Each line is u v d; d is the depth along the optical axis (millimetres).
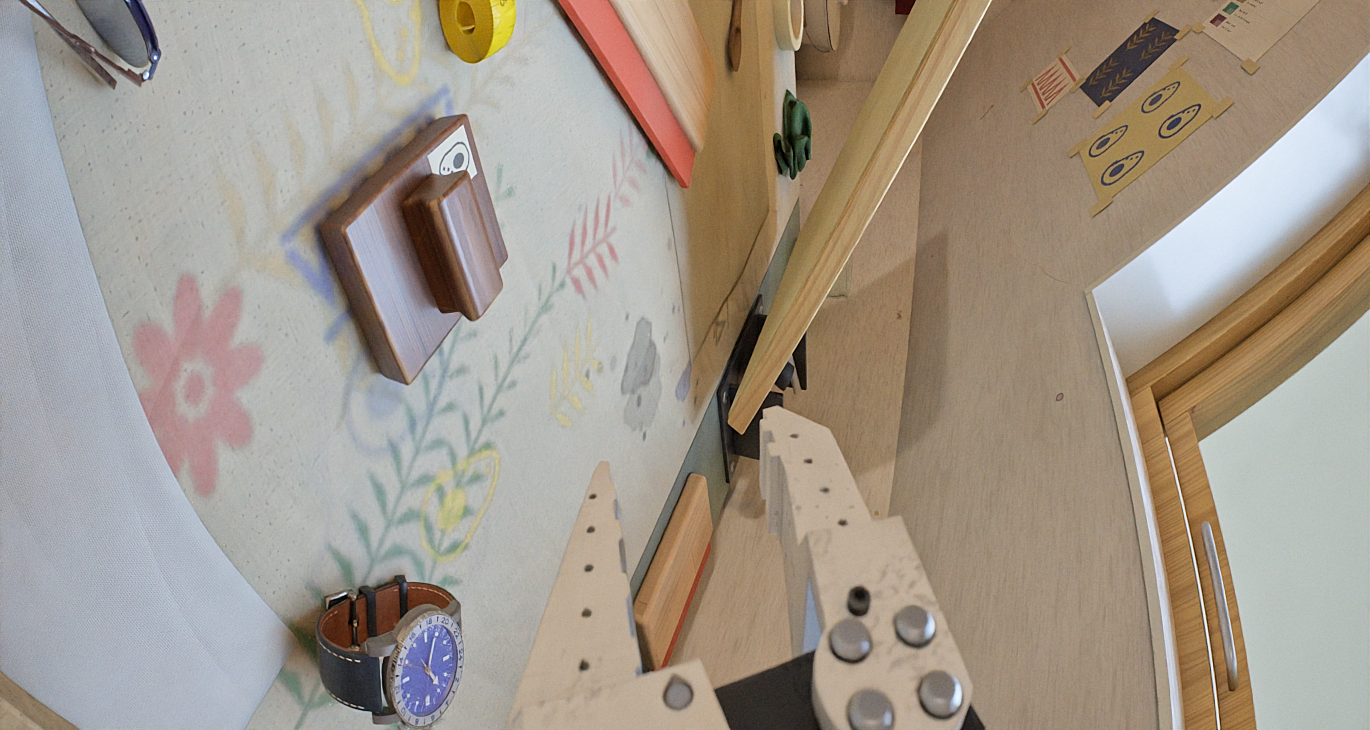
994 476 581
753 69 676
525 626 347
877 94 556
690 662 73
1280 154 385
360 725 218
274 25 157
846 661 67
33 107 70
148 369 125
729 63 598
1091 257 632
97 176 99
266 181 165
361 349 218
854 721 59
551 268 345
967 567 536
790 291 527
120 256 111
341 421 210
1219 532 401
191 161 134
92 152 96
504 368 312
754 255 750
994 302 783
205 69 133
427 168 217
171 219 129
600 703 69
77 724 83
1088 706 328
